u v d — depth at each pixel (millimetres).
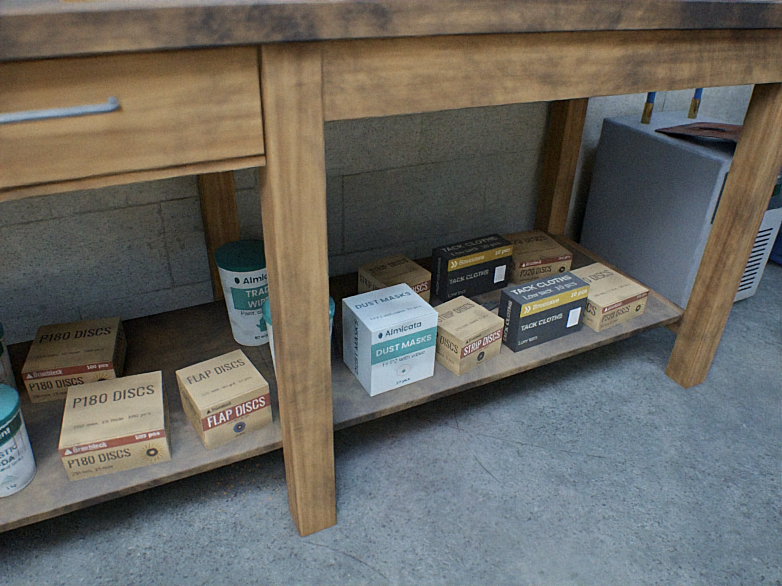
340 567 1024
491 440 1297
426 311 1126
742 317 1752
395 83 740
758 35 987
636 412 1384
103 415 971
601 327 1346
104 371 1101
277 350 907
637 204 1698
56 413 1073
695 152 1492
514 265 1513
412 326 1107
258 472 1203
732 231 1256
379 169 1570
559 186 1745
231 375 1039
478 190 1750
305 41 654
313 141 727
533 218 1901
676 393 1445
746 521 1118
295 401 911
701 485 1195
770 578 1012
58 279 1335
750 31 974
